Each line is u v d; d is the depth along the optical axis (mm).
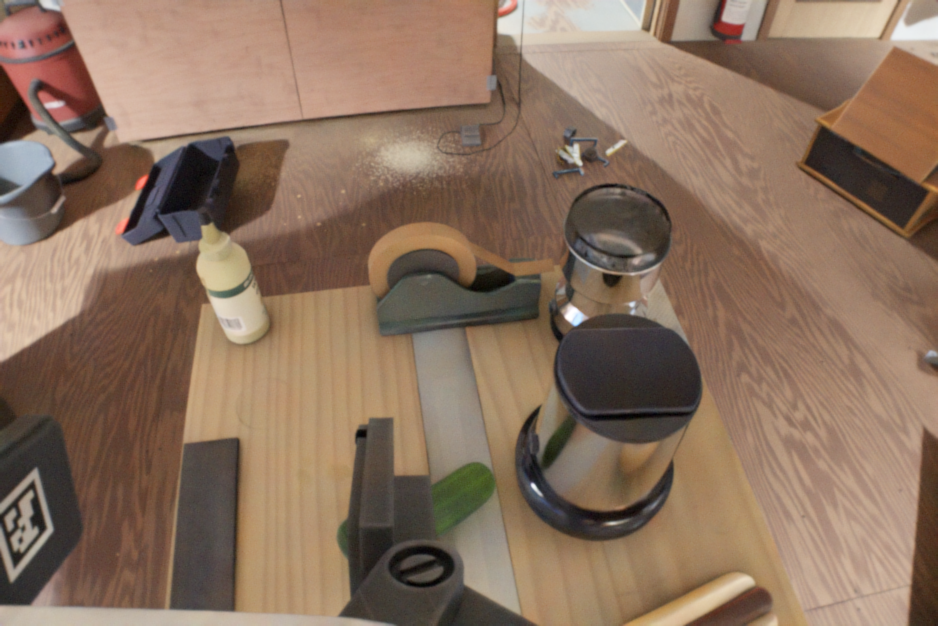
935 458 1423
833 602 1209
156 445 1462
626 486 448
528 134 2313
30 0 2038
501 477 572
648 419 403
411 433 602
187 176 2053
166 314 1737
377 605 75
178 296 1783
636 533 534
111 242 1939
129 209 2047
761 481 1399
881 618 1183
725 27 2688
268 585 504
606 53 2761
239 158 2226
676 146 2278
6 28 2032
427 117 2388
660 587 502
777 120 2423
